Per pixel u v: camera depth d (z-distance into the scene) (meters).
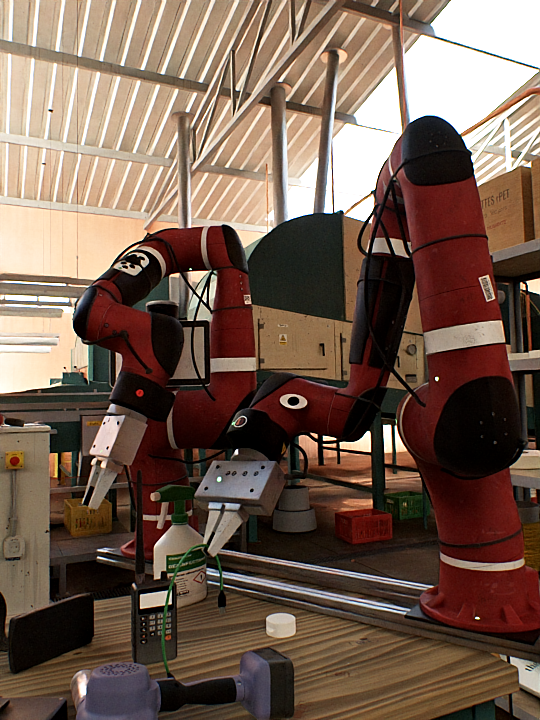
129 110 7.989
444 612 0.952
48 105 7.756
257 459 0.912
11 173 9.065
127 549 1.401
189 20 6.614
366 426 0.967
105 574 4.255
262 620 1.058
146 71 7.265
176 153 9.011
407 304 0.972
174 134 8.621
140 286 1.184
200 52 7.090
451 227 0.788
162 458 1.352
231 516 0.858
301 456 11.928
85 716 0.640
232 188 10.161
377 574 4.112
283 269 5.573
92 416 4.320
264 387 1.003
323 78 7.750
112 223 10.633
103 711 0.634
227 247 1.323
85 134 8.358
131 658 0.914
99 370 7.462
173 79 7.407
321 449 10.779
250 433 0.908
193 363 1.294
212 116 7.521
